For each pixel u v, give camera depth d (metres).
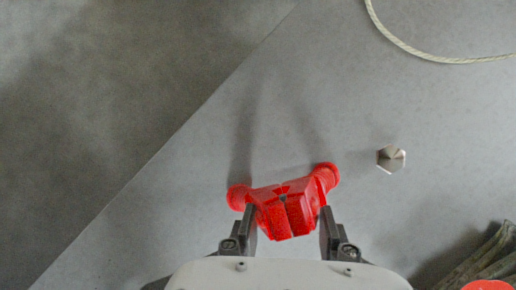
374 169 0.307
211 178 0.317
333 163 0.310
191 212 0.317
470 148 0.302
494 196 0.298
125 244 0.320
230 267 0.118
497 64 0.304
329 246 0.158
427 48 0.309
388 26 0.312
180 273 0.116
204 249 0.315
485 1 0.307
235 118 0.319
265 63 0.319
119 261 0.320
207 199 0.317
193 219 0.317
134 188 0.322
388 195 0.305
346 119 0.311
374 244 0.304
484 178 0.299
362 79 0.312
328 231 0.163
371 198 0.306
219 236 0.314
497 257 0.276
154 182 0.321
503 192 0.298
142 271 0.318
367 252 0.304
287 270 0.115
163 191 0.320
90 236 0.323
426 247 0.300
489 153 0.300
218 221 0.315
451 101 0.305
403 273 0.300
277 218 0.159
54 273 0.324
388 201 0.305
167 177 0.321
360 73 0.312
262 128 0.316
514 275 0.259
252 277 0.111
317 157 0.311
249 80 0.320
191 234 0.316
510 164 0.298
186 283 0.111
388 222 0.304
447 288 0.286
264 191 0.204
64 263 0.324
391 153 0.290
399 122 0.307
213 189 0.317
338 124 0.311
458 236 0.299
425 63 0.308
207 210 0.316
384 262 0.302
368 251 0.304
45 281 0.324
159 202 0.320
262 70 0.319
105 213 0.323
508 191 0.297
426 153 0.304
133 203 0.322
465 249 0.298
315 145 0.312
